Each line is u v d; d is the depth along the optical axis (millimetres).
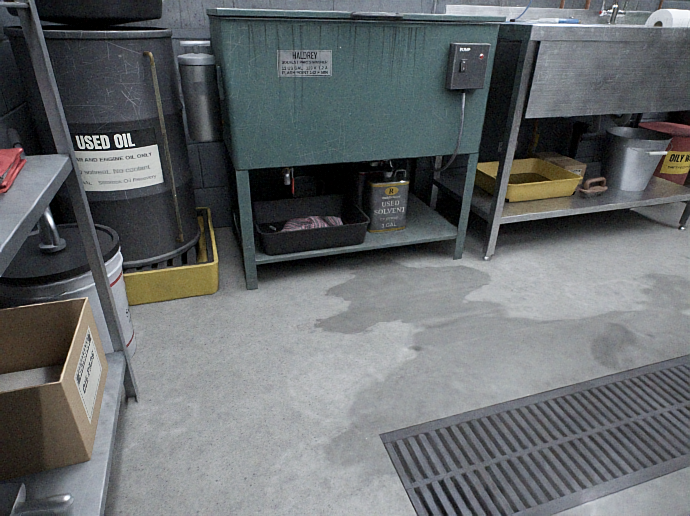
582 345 1443
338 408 1189
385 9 1942
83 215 958
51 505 744
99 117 1316
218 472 1017
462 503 966
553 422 1173
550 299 1675
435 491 991
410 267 1864
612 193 2126
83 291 1123
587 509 959
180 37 1755
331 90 1436
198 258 1866
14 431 775
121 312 1256
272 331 1470
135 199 1457
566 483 1024
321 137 1497
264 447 1078
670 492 999
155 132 1429
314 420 1152
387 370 1321
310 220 1853
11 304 1094
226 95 1375
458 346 1424
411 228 1922
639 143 2037
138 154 1411
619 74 1676
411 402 1214
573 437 1125
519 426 1165
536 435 1129
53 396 767
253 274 1659
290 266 1849
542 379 1302
